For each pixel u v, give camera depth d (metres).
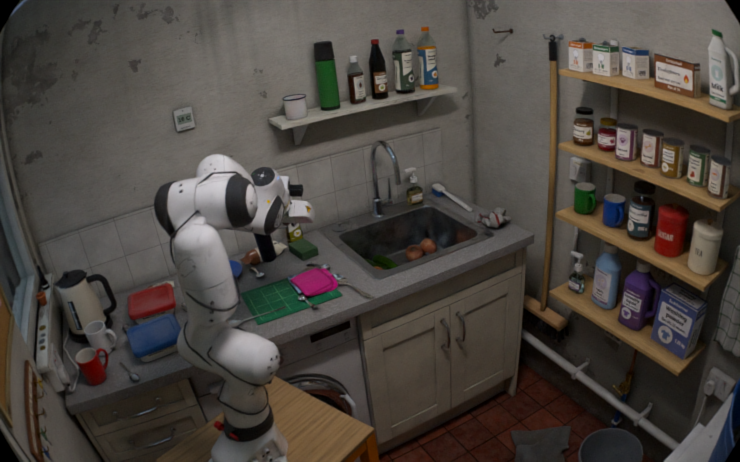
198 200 0.995
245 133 1.950
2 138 1.403
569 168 1.992
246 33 1.806
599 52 1.475
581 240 2.047
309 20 1.903
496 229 2.079
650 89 1.315
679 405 1.715
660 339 1.591
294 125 1.878
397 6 2.054
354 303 1.713
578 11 1.672
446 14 2.177
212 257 0.972
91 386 1.395
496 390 2.461
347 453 1.229
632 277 1.648
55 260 1.719
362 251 2.252
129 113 1.701
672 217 1.414
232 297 1.030
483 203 2.584
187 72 1.754
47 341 1.295
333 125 2.118
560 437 2.146
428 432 2.304
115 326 1.687
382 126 2.231
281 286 1.841
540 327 2.318
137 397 1.465
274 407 1.396
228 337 1.068
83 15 1.471
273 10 1.821
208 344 1.065
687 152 1.460
